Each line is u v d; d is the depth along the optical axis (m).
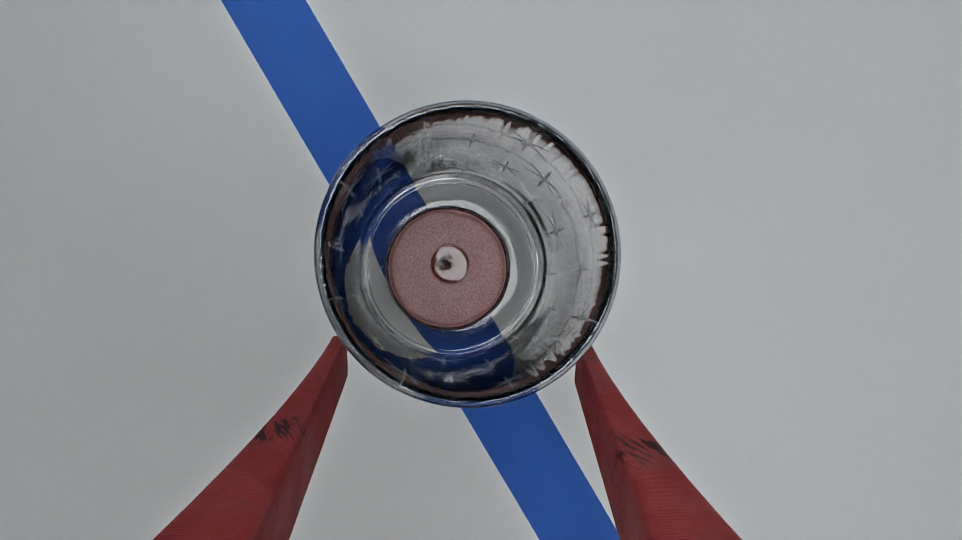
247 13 0.233
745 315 0.249
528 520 0.239
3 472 0.222
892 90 0.257
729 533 0.109
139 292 0.228
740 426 0.248
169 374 0.228
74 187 0.227
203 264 0.230
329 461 0.233
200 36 0.232
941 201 0.258
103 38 0.229
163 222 0.229
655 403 0.245
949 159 0.259
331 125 0.235
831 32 0.255
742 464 0.247
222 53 0.232
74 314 0.226
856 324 0.253
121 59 0.229
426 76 0.239
